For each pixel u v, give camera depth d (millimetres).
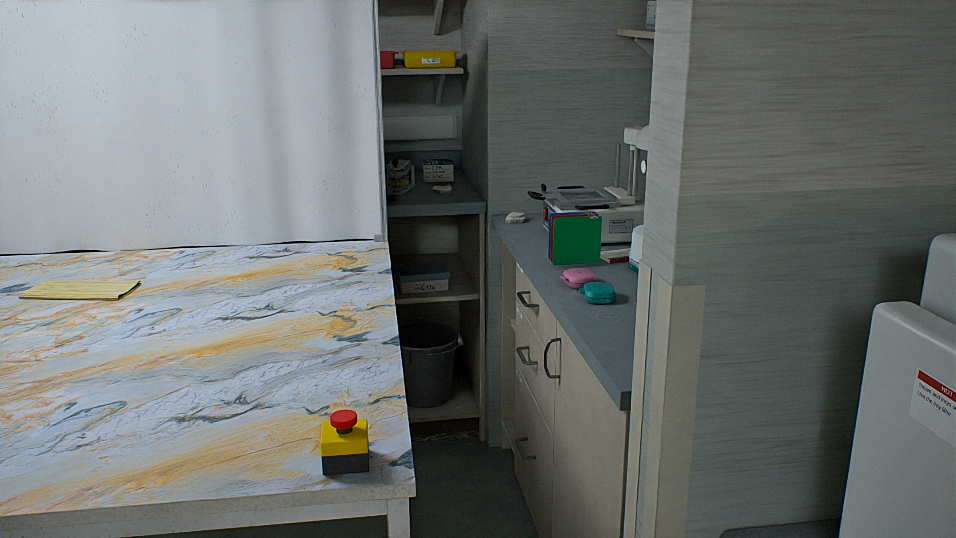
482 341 2850
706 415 946
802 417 969
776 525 1005
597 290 1863
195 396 1446
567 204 2273
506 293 2737
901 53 850
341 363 1577
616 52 2575
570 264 2123
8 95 2162
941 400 656
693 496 978
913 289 940
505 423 2856
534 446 2265
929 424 672
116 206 2276
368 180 2362
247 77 2229
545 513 2172
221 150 2279
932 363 665
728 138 848
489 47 2507
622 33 2478
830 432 983
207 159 2287
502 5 2475
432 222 3252
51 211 2269
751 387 945
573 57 2558
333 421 1197
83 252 2519
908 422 698
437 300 2804
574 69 2570
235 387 1480
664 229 903
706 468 969
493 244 2702
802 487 1001
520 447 2302
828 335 940
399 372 1537
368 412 1387
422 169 3175
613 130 2651
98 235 2303
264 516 1177
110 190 2261
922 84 865
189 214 2328
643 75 2612
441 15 3032
